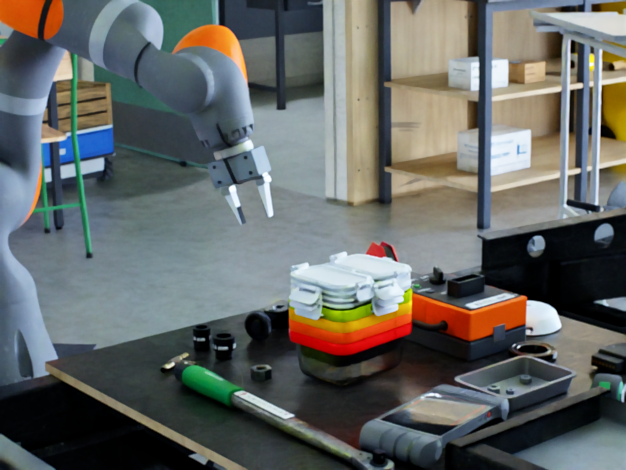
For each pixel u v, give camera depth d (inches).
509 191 238.10
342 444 74.16
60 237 212.24
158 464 88.12
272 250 202.96
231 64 91.45
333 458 74.27
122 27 93.15
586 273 115.63
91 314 174.34
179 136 262.64
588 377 85.78
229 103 91.75
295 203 231.67
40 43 100.01
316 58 362.19
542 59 252.00
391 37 227.12
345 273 85.03
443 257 197.82
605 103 257.18
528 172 223.09
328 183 232.37
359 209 226.84
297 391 84.23
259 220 220.68
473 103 242.44
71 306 177.71
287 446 75.94
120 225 218.98
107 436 90.19
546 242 114.46
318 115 315.69
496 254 112.95
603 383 76.41
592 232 115.93
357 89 224.53
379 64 225.13
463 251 200.77
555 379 84.47
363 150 227.89
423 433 73.61
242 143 92.95
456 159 233.88
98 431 90.48
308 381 85.91
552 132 257.58
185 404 82.22
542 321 94.10
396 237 209.09
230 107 91.82
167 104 91.56
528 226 114.21
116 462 91.89
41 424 87.52
